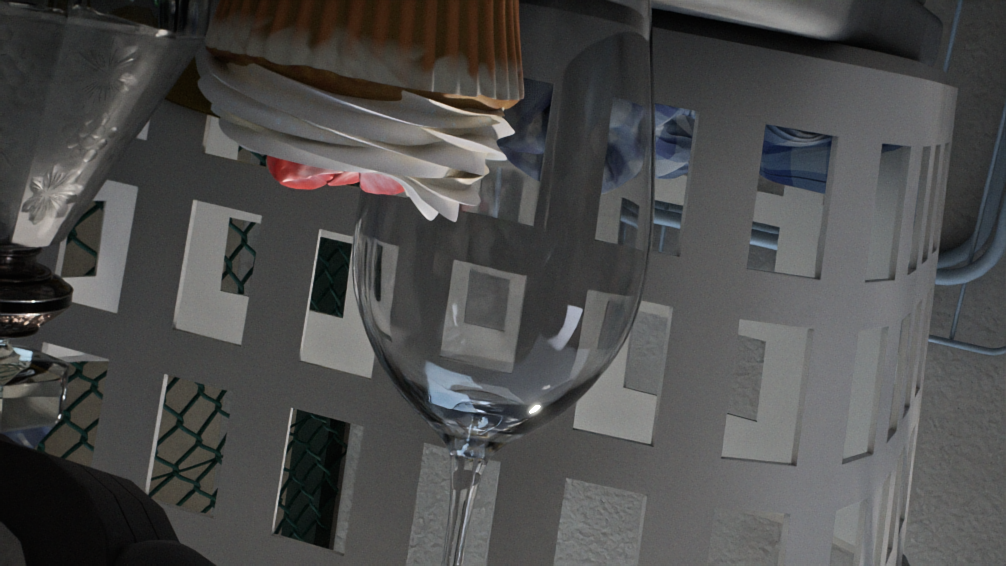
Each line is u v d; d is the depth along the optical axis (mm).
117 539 97
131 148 554
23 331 395
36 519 95
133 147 554
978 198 1229
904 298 577
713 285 512
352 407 541
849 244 524
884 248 795
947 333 1260
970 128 1219
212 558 563
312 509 1625
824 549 547
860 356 822
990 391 1260
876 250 800
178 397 2656
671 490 522
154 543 99
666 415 518
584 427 910
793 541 536
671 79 503
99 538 95
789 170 717
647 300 513
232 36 289
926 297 671
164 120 549
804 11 423
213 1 539
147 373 562
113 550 96
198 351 555
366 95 282
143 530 103
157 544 99
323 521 1643
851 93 511
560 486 526
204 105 541
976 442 1272
